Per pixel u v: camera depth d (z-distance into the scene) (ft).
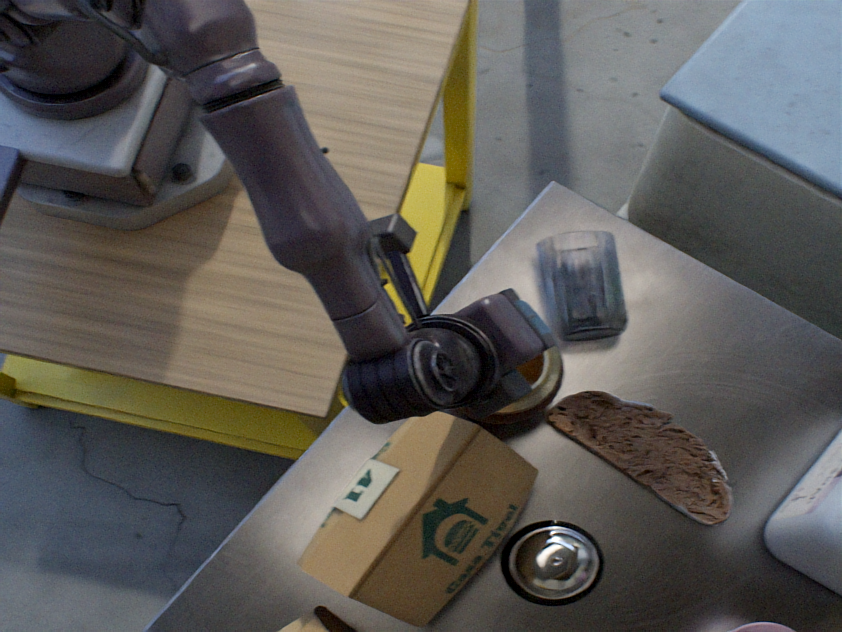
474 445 3.074
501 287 3.830
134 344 3.977
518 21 7.034
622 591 3.623
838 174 3.984
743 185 4.299
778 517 3.490
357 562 3.012
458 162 5.959
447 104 5.261
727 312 3.813
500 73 6.961
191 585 3.626
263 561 3.642
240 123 2.240
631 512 3.675
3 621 6.281
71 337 3.983
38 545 6.368
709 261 5.182
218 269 4.034
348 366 2.454
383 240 2.701
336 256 2.321
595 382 3.763
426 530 3.065
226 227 4.066
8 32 3.076
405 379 2.390
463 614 3.608
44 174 3.728
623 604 3.614
